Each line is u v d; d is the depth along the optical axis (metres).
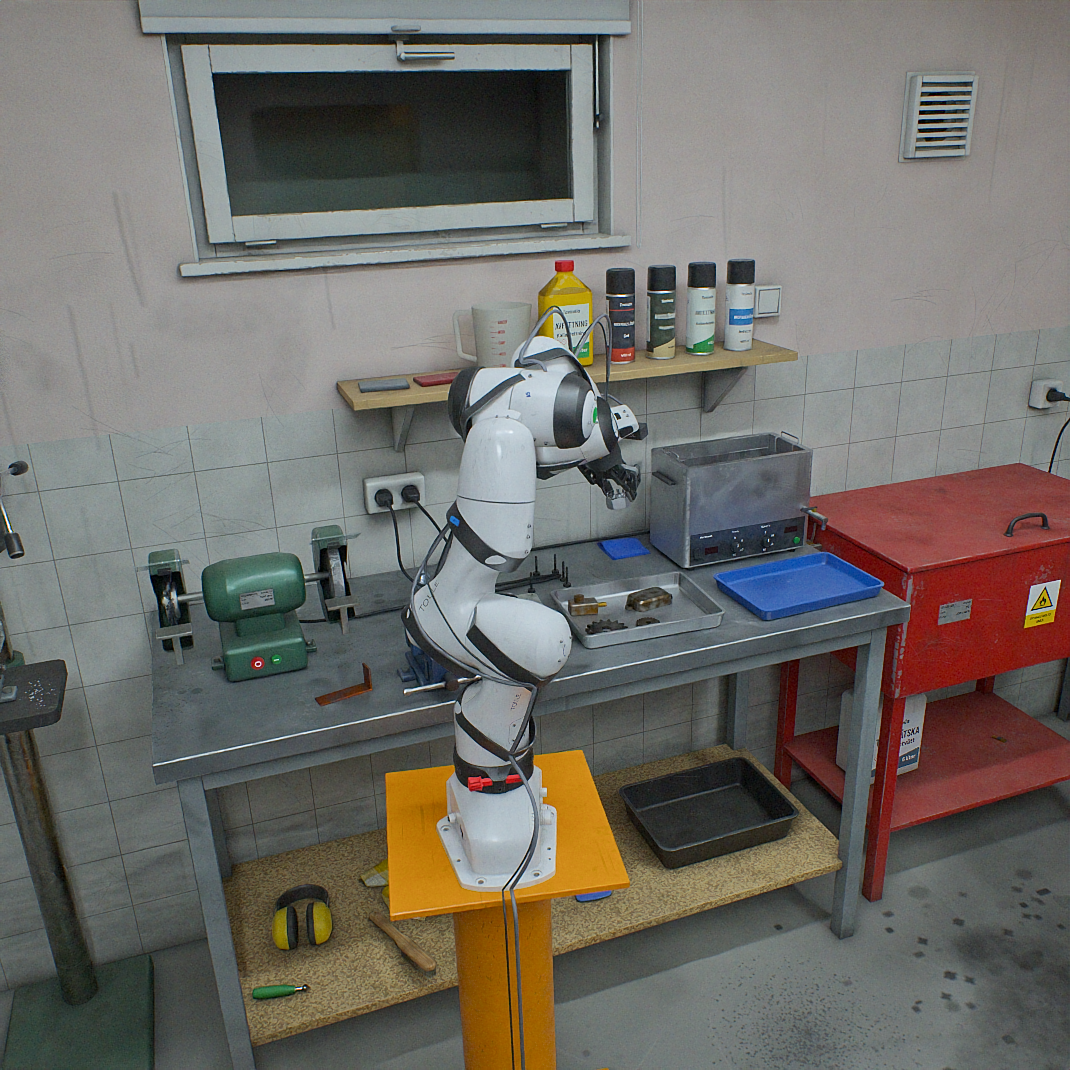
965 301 2.627
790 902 2.535
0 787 2.176
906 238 2.499
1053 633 2.400
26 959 2.336
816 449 2.623
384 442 2.211
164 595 1.777
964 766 2.693
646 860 2.373
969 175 2.500
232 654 1.832
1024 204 2.588
